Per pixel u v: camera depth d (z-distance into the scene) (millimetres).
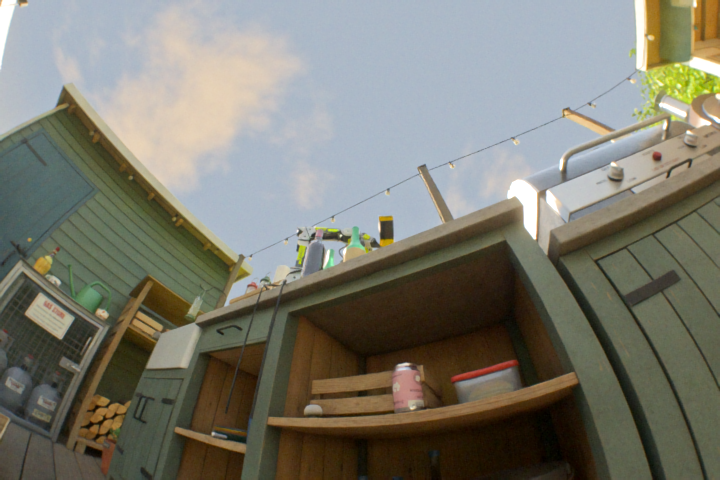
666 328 193
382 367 1000
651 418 148
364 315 798
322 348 834
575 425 337
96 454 804
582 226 356
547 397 304
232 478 687
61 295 960
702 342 139
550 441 478
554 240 388
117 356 1439
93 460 688
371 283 615
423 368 538
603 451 169
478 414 334
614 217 321
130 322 1405
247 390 970
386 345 981
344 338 933
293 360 678
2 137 720
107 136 1618
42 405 638
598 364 243
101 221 1636
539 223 604
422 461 660
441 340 953
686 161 249
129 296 1727
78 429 730
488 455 572
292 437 542
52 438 572
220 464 682
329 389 608
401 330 879
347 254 814
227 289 2590
